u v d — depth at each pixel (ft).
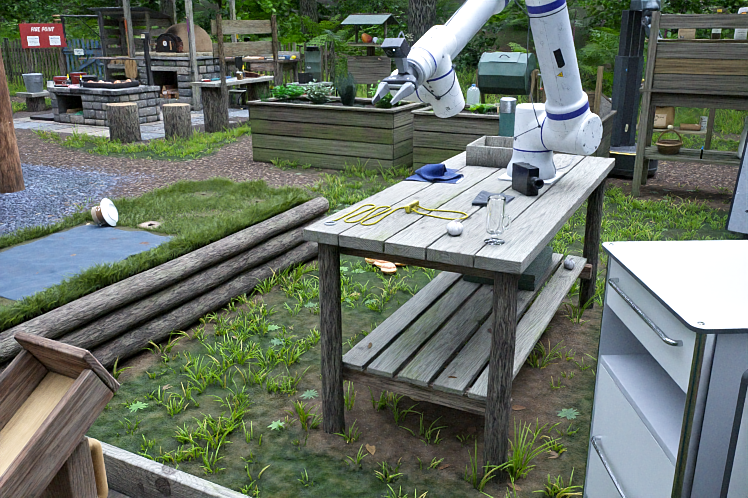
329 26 76.645
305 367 9.067
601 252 13.558
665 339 3.864
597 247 10.585
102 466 3.294
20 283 8.831
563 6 7.428
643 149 17.429
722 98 16.368
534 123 8.593
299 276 12.034
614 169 19.873
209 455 7.222
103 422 7.833
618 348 5.141
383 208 7.593
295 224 12.408
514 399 8.280
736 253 4.692
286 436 7.544
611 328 5.087
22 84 49.087
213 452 7.272
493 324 6.301
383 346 7.799
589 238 10.544
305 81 34.355
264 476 6.882
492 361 6.391
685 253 4.696
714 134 27.709
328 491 6.659
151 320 9.573
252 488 6.708
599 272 12.466
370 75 27.445
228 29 27.616
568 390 8.483
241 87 37.825
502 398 6.460
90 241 10.514
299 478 6.850
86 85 30.963
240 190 13.530
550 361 9.203
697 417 3.744
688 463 3.837
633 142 20.591
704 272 4.339
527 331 8.146
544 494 6.605
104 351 8.772
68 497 2.998
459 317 8.540
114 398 8.332
